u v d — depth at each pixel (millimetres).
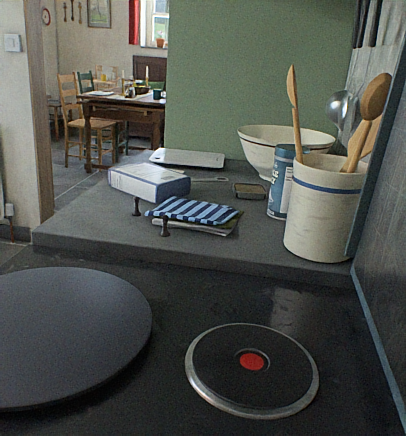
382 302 505
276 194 892
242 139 1144
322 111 1301
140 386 467
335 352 544
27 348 485
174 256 737
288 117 1323
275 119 1332
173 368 496
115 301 586
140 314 562
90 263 717
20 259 713
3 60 2345
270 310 623
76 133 6027
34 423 412
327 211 687
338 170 780
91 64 6100
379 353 490
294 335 571
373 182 619
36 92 2422
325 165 785
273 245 779
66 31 5992
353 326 600
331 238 704
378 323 506
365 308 570
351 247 659
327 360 529
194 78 1327
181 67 1321
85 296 592
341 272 700
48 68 5932
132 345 503
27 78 2360
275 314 614
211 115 1359
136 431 412
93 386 441
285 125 1333
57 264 706
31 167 2551
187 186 999
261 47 1265
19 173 2578
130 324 540
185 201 918
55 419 418
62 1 5858
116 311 564
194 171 1213
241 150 1384
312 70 1265
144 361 504
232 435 415
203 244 762
